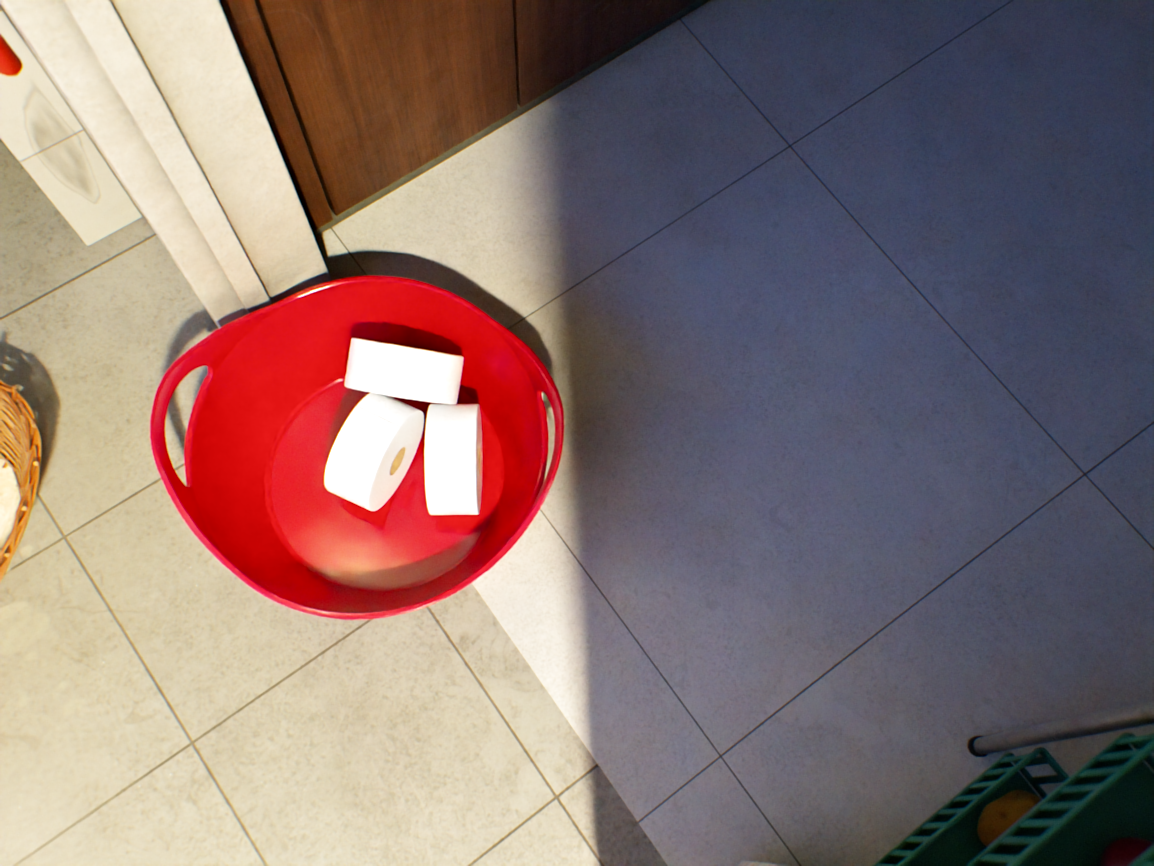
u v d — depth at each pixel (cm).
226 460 137.4
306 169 136.0
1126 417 153.1
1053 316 157.4
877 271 158.5
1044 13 173.4
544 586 142.1
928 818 125.8
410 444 141.2
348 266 155.0
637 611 141.7
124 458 145.0
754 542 145.2
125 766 133.4
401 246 156.4
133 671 136.7
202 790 132.9
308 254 138.9
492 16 134.7
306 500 143.8
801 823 134.7
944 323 156.4
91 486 143.7
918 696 140.0
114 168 107.5
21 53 123.5
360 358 133.6
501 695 137.7
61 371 148.3
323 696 136.7
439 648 139.1
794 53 169.4
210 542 125.8
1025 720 139.7
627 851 132.8
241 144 115.3
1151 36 172.8
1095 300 158.5
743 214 160.4
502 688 137.9
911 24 171.9
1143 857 73.5
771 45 169.6
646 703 138.1
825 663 140.7
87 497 143.2
